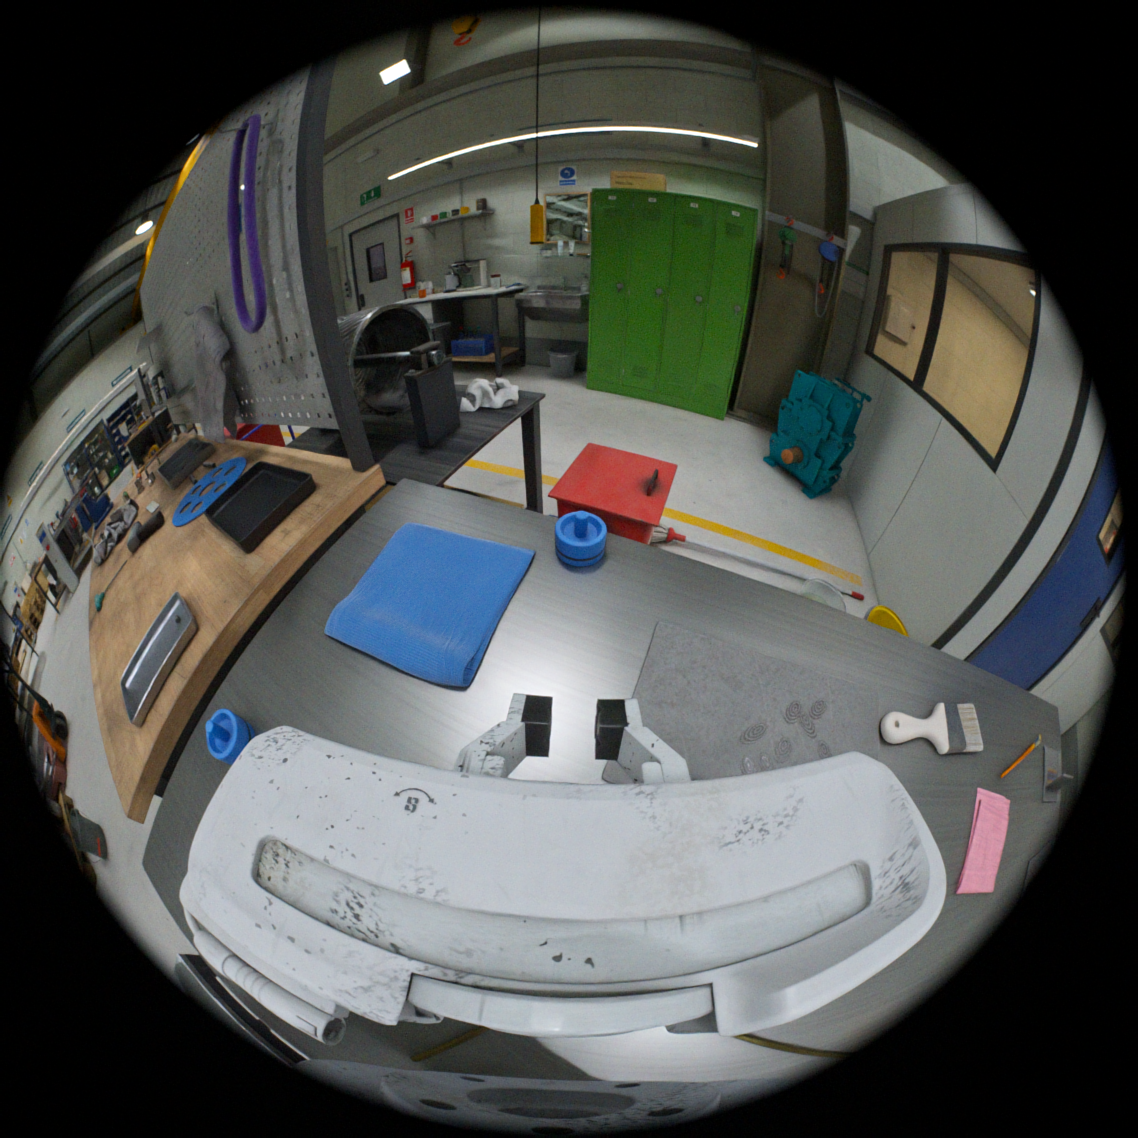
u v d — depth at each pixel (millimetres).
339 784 69
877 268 1152
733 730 249
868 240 1074
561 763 241
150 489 649
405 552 372
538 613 330
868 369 1669
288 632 305
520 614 329
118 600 327
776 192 1152
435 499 442
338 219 2330
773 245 1553
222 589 364
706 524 1739
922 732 202
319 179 163
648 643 309
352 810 63
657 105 841
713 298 1921
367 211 2210
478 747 99
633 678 287
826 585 1238
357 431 485
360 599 324
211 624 324
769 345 2215
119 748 154
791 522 1779
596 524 369
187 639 294
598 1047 69
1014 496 418
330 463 562
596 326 2455
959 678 239
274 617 316
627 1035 78
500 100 990
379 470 546
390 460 852
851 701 251
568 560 364
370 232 2511
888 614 1053
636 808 71
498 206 2119
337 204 2128
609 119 1104
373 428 996
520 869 56
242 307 276
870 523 1628
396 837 59
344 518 506
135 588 353
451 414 912
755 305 1935
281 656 286
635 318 2288
